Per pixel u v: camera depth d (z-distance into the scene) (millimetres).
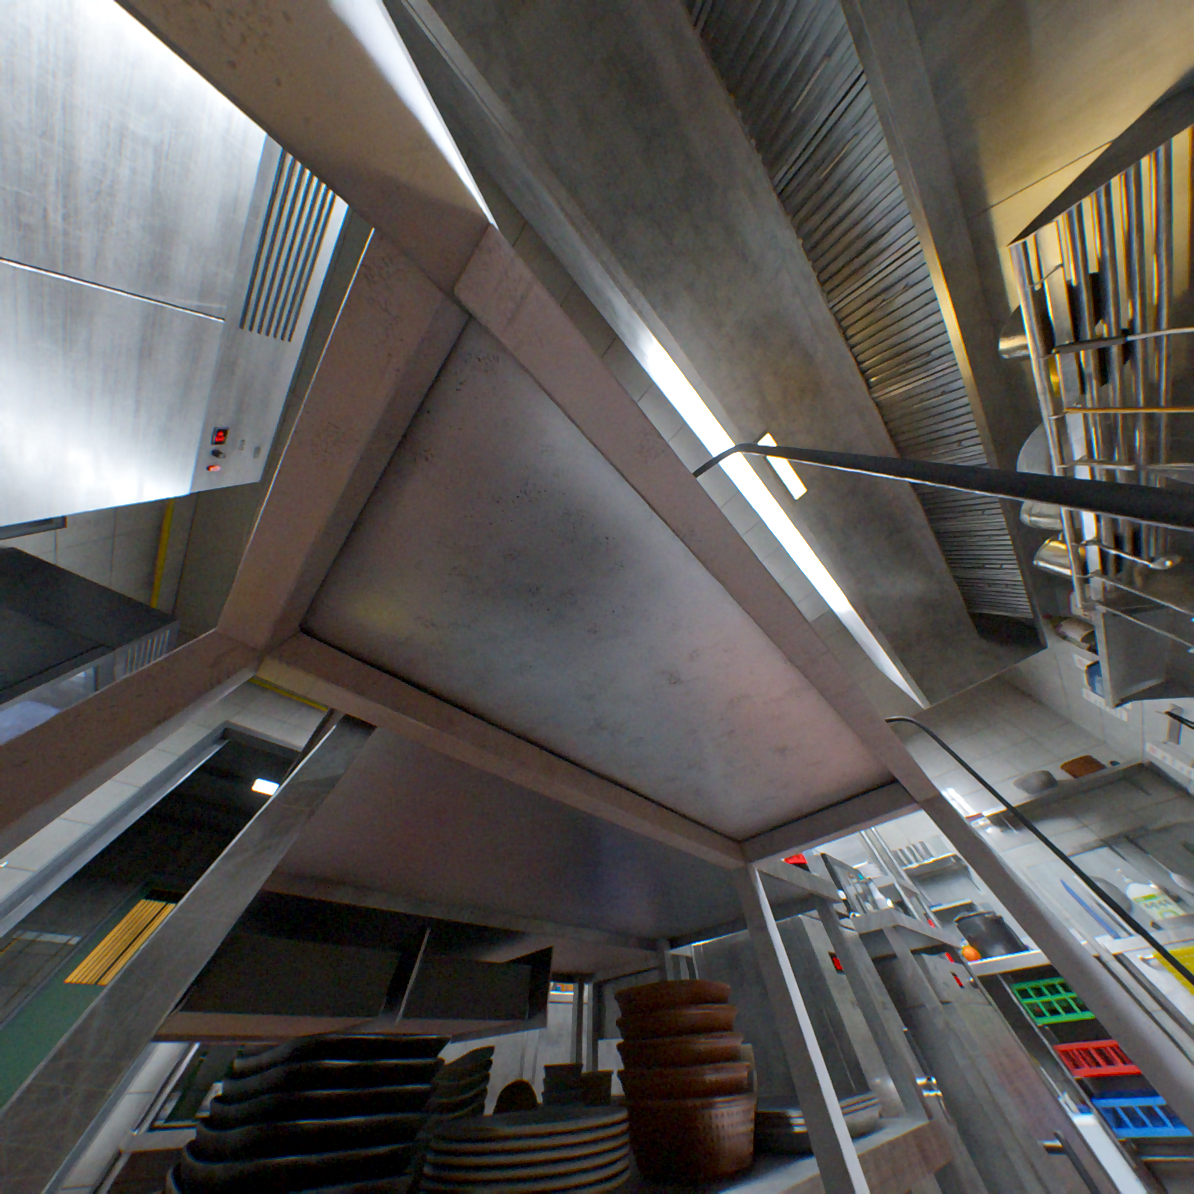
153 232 564
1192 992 1459
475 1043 1636
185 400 787
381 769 410
